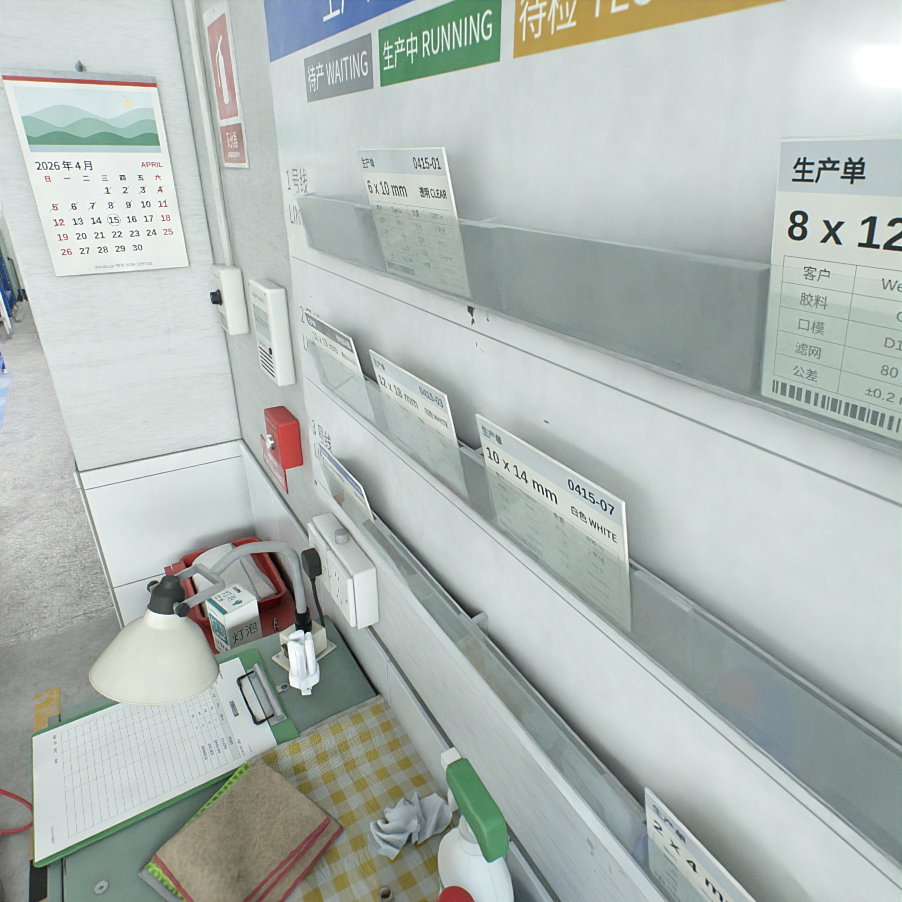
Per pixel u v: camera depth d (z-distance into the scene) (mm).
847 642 273
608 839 478
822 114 235
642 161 311
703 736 364
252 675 995
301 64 670
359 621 900
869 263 211
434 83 457
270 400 1236
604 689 439
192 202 1351
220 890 693
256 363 1273
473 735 708
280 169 811
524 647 527
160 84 1244
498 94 397
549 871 615
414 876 721
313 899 698
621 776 445
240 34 884
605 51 316
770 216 261
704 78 273
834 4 224
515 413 460
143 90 1218
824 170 211
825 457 263
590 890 552
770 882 343
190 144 1309
